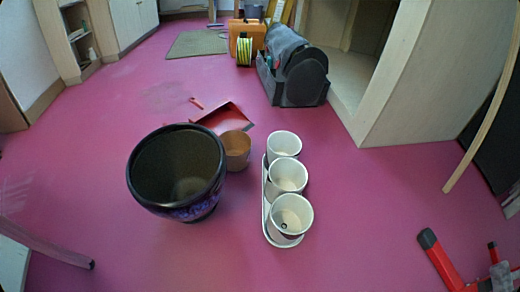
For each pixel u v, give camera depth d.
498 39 0.328
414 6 0.358
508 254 0.316
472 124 0.765
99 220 0.448
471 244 0.423
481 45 0.373
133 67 1.222
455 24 0.332
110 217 0.465
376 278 0.406
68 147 0.626
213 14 2.300
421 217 0.542
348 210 0.570
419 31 0.373
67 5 0.659
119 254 0.395
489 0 0.219
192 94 0.964
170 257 0.425
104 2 0.920
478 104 0.675
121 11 1.150
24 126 0.639
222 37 1.724
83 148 0.636
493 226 0.455
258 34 1.249
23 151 0.545
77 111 0.816
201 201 0.346
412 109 0.632
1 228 0.099
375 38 1.523
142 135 0.727
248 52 1.112
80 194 0.490
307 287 0.402
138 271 0.377
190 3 2.520
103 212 0.470
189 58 1.328
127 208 0.499
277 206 0.513
